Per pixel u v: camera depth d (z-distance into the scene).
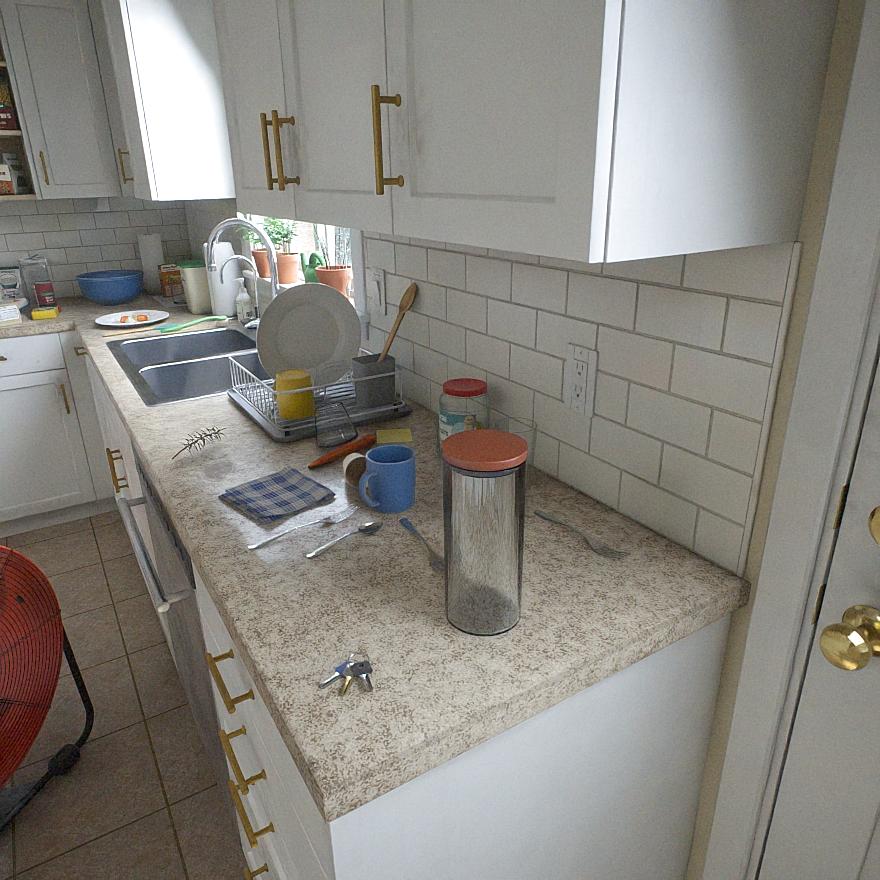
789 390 0.825
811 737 0.904
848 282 0.724
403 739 0.683
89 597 2.484
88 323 2.647
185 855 1.536
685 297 0.917
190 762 1.778
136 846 1.559
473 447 0.780
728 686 1.005
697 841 1.133
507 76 0.677
